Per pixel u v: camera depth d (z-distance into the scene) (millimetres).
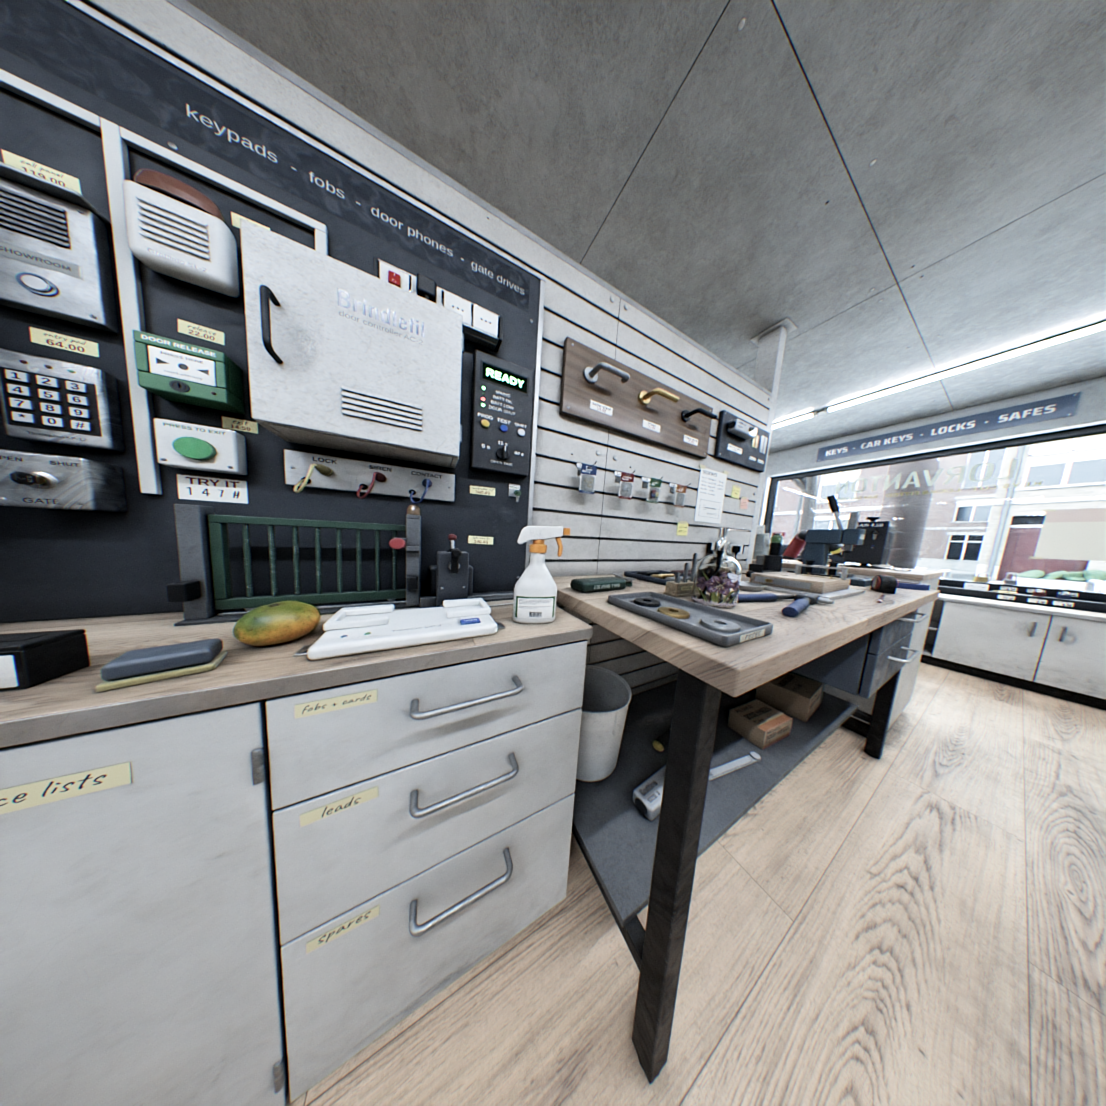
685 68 597
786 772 723
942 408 1932
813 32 549
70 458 340
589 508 858
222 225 385
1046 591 1651
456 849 384
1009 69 581
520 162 759
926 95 619
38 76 323
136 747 224
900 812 785
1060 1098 378
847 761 966
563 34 564
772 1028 423
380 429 446
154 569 415
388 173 518
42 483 331
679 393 959
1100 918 571
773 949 506
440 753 353
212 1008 271
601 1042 404
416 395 465
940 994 463
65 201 330
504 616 489
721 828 571
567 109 662
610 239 943
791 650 313
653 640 350
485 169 777
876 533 1185
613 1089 370
